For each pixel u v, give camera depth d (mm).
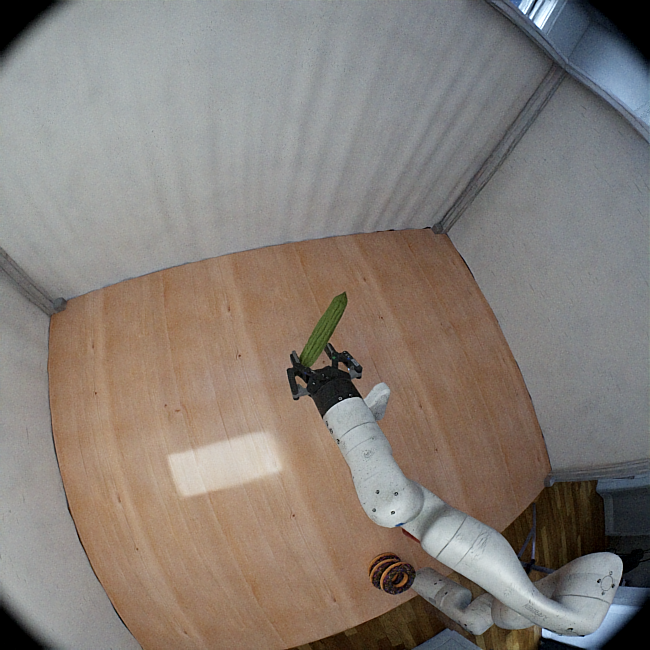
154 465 569
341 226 948
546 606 99
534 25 194
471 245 1040
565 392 730
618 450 484
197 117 402
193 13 188
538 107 474
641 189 298
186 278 798
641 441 394
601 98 262
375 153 660
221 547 519
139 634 298
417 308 933
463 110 545
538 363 842
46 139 245
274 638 407
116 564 406
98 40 145
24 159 240
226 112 421
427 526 263
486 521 661
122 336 680
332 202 810
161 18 170
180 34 219
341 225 943
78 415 554
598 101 283
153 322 720
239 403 689
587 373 631
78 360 613
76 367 604
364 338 841
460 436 772
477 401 836
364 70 404
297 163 624
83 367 611
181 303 763
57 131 250
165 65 265
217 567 490
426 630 1002
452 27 285
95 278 670
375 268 964
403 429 749
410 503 264
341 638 945
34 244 424
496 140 673
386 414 758
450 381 844
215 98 379
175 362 692
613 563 85
